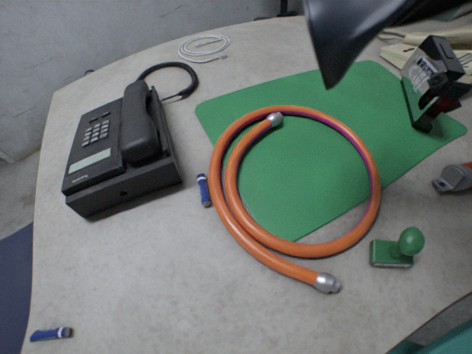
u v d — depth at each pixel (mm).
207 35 538
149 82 440
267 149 321
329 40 109
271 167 305
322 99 373
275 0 1375
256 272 238
